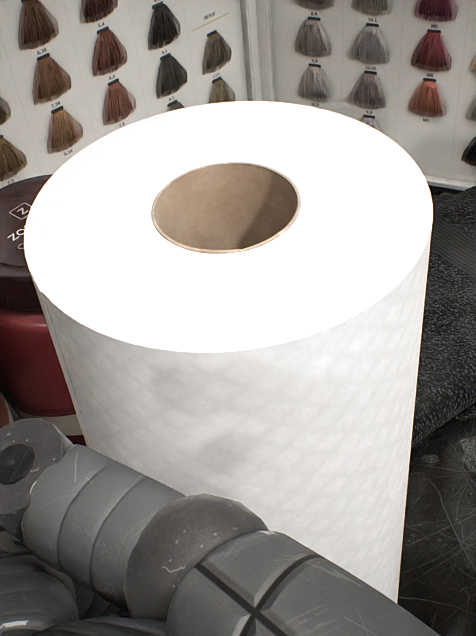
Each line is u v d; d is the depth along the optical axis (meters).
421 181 0.261
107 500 0.104
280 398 0.231
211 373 0.222
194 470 0.254
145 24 0.551
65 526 0.104
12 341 0.430
